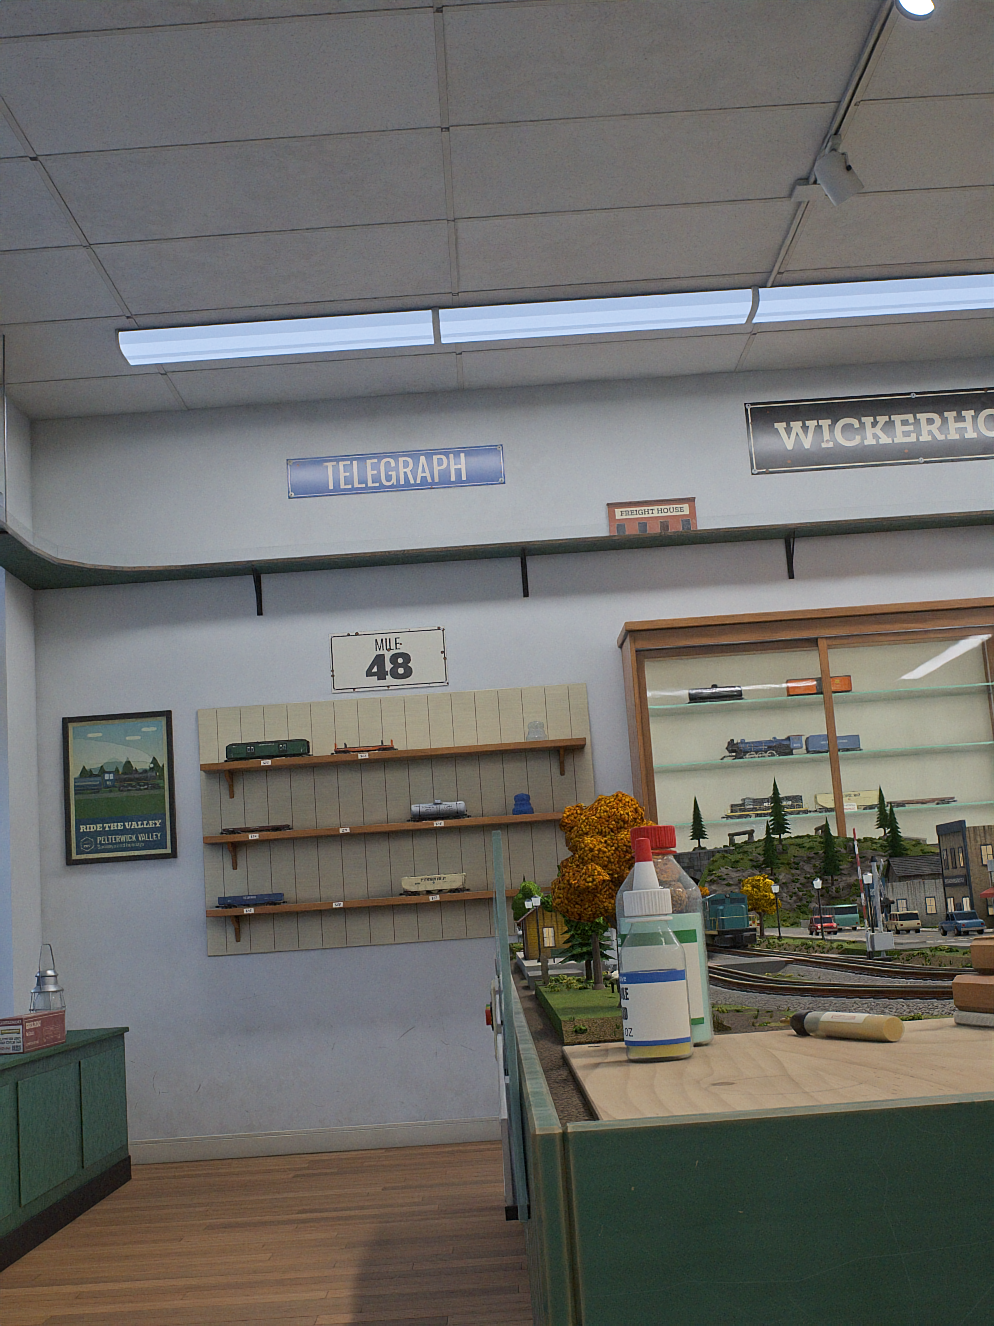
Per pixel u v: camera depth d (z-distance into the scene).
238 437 6.752
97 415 6.767
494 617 6.616
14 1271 4.291
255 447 6.745
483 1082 6.303
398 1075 6.309
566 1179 0.573
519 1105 0.986
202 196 4.833
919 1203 0.568
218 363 6.257
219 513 6.697
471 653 6.591
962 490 6.695
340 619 6.618
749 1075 0.752
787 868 4.422
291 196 4.877
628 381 6.783
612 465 6.722
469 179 4.848
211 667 6.588
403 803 6.478
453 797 6.480
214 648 6.601
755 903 3.048
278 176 4.741
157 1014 6.354
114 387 6.441
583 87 4.348
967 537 6.661
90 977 6.380
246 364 6.290
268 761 6.348
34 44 3.944
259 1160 6.138
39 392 6.435
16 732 6.260
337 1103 6.293
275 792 6.488
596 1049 0.957
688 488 6.703
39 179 4.647
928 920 3.075
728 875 4.329
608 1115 0.642
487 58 4.166
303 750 6.398
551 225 5.214
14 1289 4.060
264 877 6.431
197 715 6.555
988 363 6.788
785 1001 1.285
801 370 6.787
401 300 5.756
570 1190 0.571
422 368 6.478
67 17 3.839
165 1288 3.964
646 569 6.646
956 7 4.064
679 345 6.417
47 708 6.563
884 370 6.785
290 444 6.746
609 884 1.179
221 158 4.604
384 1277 3.930
